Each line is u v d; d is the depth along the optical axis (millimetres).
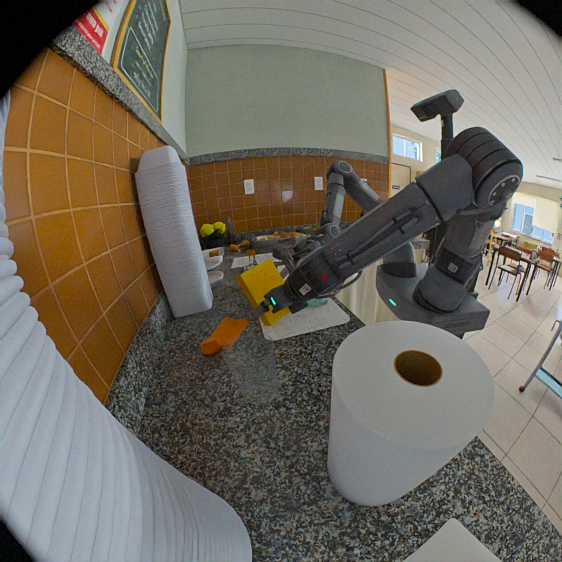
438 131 2691
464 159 172
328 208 671
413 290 674
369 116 1459
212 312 672
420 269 861
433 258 677
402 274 774
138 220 480
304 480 239
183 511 93
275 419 333
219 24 468
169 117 687
